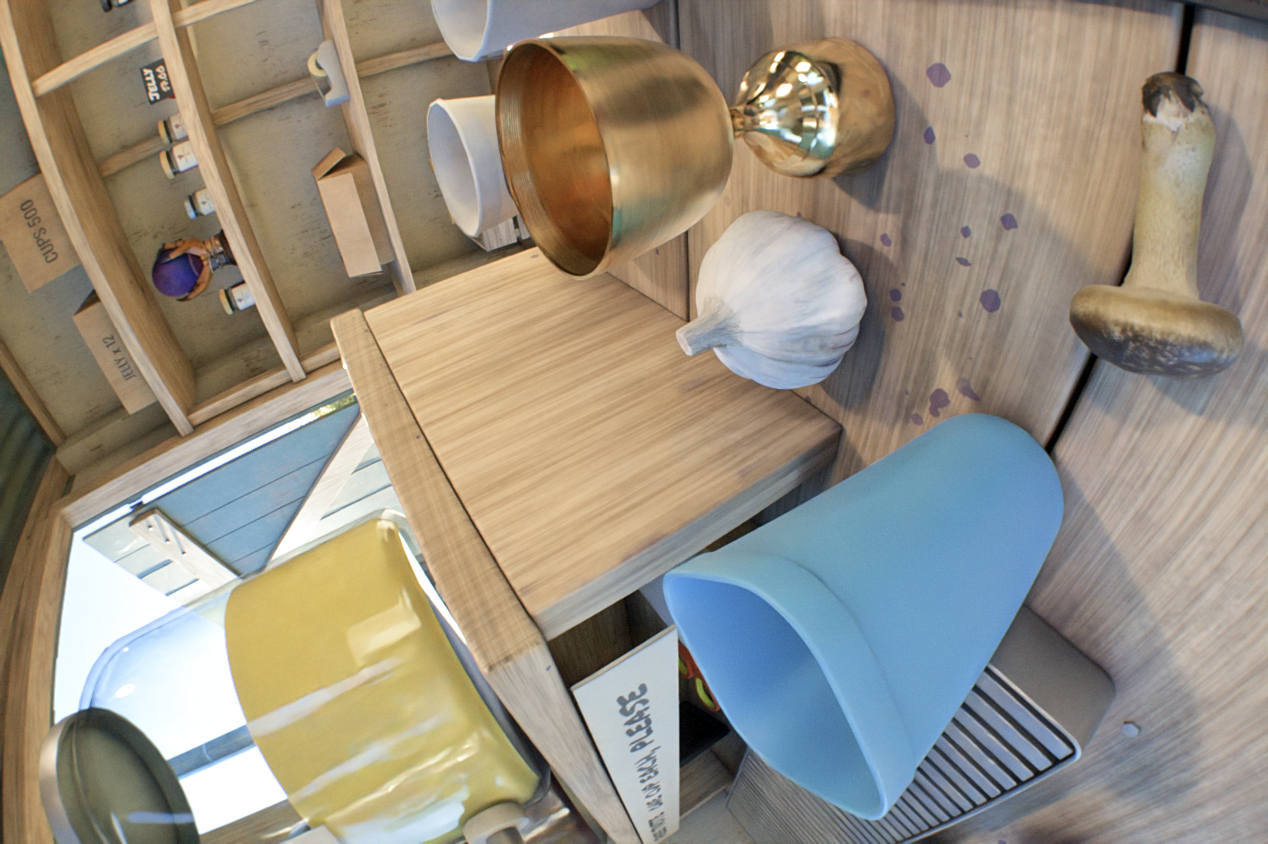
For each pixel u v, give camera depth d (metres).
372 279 1.639
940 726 0.092
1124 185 0.085
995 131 0.106
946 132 0.117
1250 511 0.079
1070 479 0.125
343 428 1.450
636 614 0.592
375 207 1.264
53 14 0.691
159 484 1.188
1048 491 0.120
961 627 0.097
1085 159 0.090
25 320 1.019
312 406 1.365
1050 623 0.144
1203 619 0.094
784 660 0.145
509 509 0.183
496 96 0.112
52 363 1.124
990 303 0.129
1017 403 0.133
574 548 0.169
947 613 0.096
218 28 0.998
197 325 1.374
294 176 1.337
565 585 0.159
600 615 0.598
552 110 0.123
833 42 0.122
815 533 0.107
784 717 0.137
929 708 0.090
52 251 0.832
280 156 1.284
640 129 0.089
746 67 0.161
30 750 0.560
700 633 0.141
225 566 1.508
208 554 1.417
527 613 0.155
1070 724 0.117
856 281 0.147
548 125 0.125
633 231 0.100
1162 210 0.070
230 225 1.035
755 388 0.220
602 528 0.174
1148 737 0.115
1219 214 0.068
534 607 0.154
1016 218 0.112
